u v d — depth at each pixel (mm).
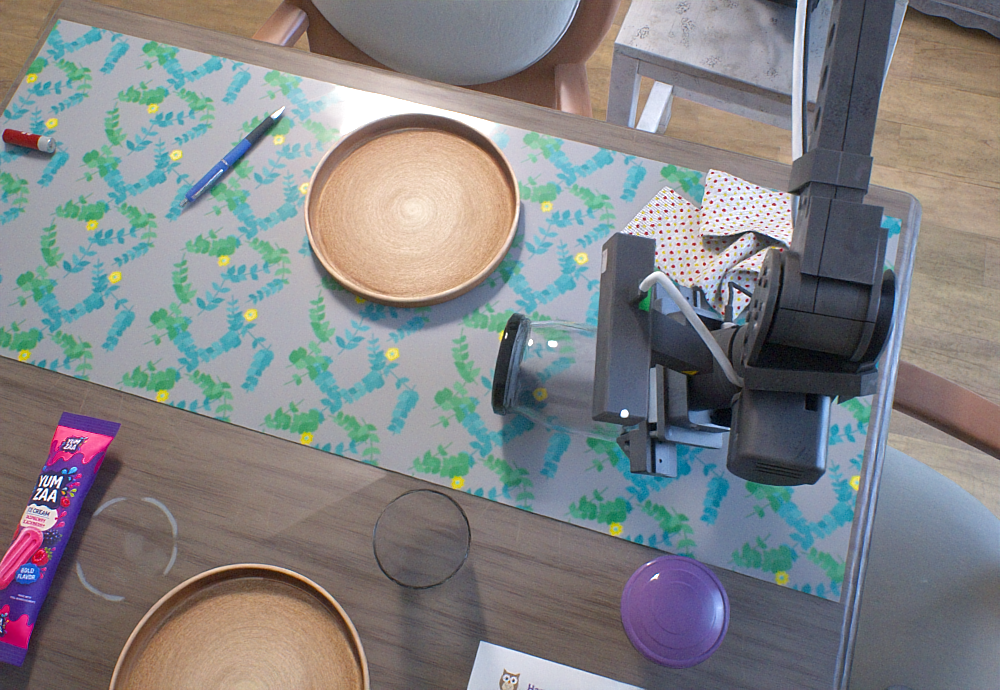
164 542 819
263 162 961
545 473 831
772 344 636
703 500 818
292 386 868
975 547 1056
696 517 812
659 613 714
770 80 1114
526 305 892
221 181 954
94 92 1000
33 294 912
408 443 845
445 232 916
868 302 580
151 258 923
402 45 1145
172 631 783
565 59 1119
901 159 1811
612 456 835
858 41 605
